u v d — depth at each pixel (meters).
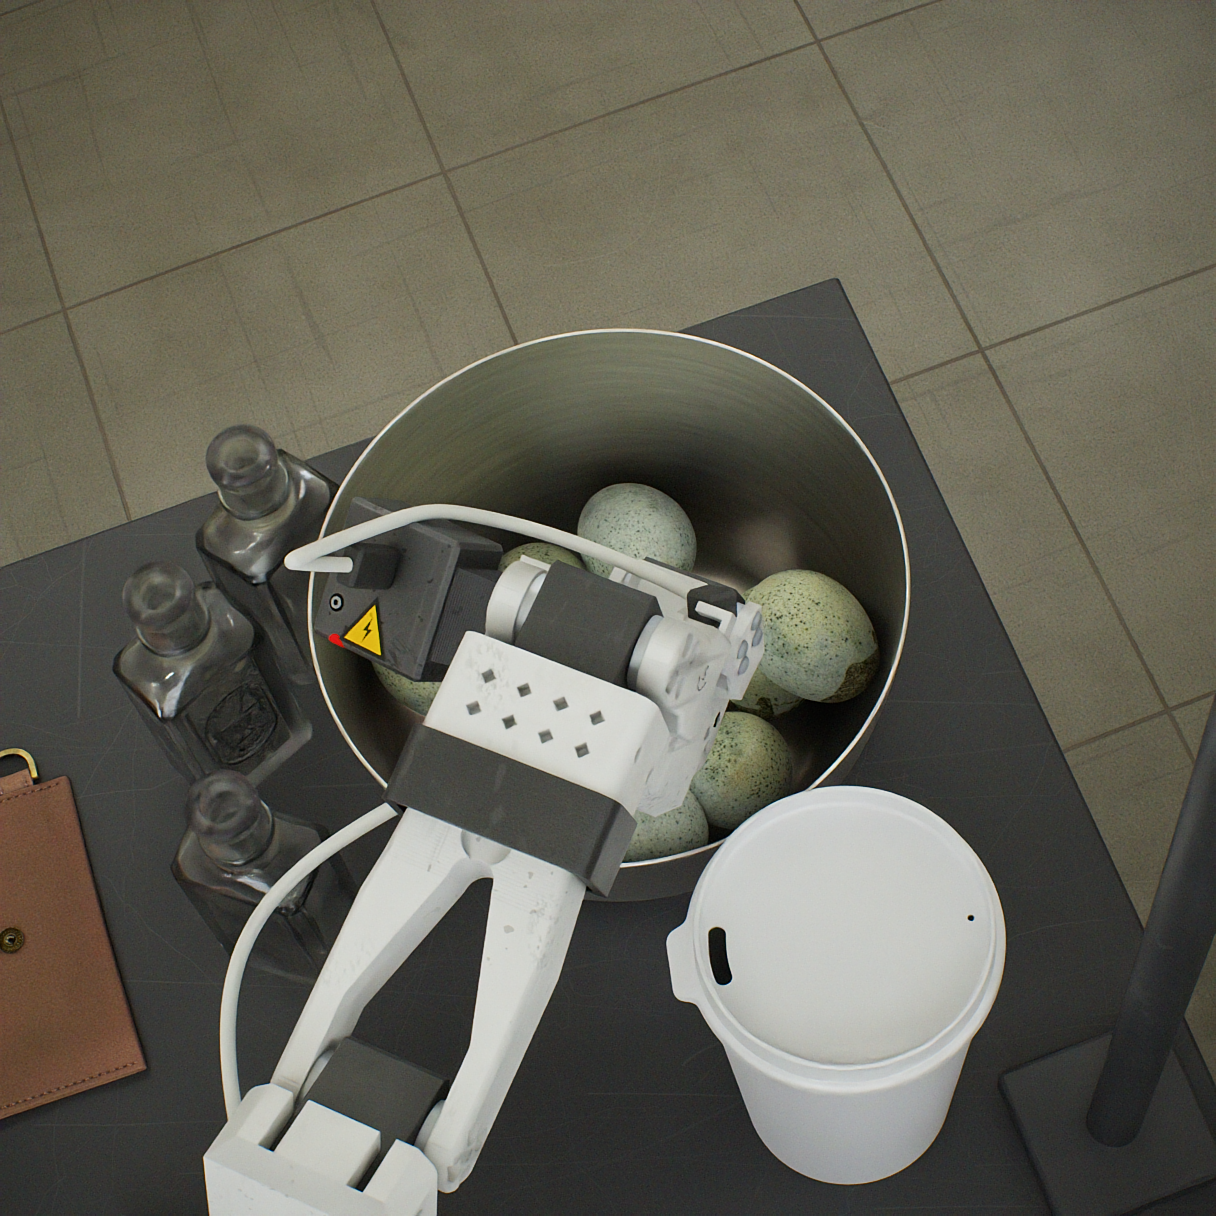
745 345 1.021
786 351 1.018
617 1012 0.905
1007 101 2.098
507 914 0.644
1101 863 0.911
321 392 2.039
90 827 0.957
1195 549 1.901
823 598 0.882
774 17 2.160
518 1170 0.884
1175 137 2.066
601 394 0.935
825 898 0.749
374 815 0.692
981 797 0.927
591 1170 0.881
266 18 2.216
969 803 0.926
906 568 0.853
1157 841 1.804
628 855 0.873
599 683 0.649
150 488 2.016
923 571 0.969
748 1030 0.734
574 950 0.917
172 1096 0.908
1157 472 1.933
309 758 0.961
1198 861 0.611
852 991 0.736
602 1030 0.903
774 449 0.928
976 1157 0.869
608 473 0.965
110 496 2.017
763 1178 0.874
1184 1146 0.851
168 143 2.166
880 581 0.898
